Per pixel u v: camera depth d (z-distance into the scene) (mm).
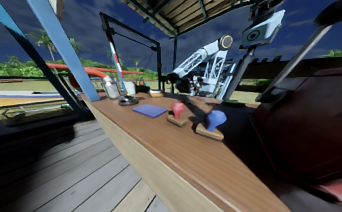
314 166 77
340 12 95
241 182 86
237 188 81
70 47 267
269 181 88
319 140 82
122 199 519
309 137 90
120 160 757
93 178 616
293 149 100
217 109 304
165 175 150
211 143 139
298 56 131
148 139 144
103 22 1153
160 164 137
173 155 115
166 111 271
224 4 1660
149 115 227
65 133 1099
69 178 613
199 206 115
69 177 619
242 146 134
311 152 83
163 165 130
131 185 581
